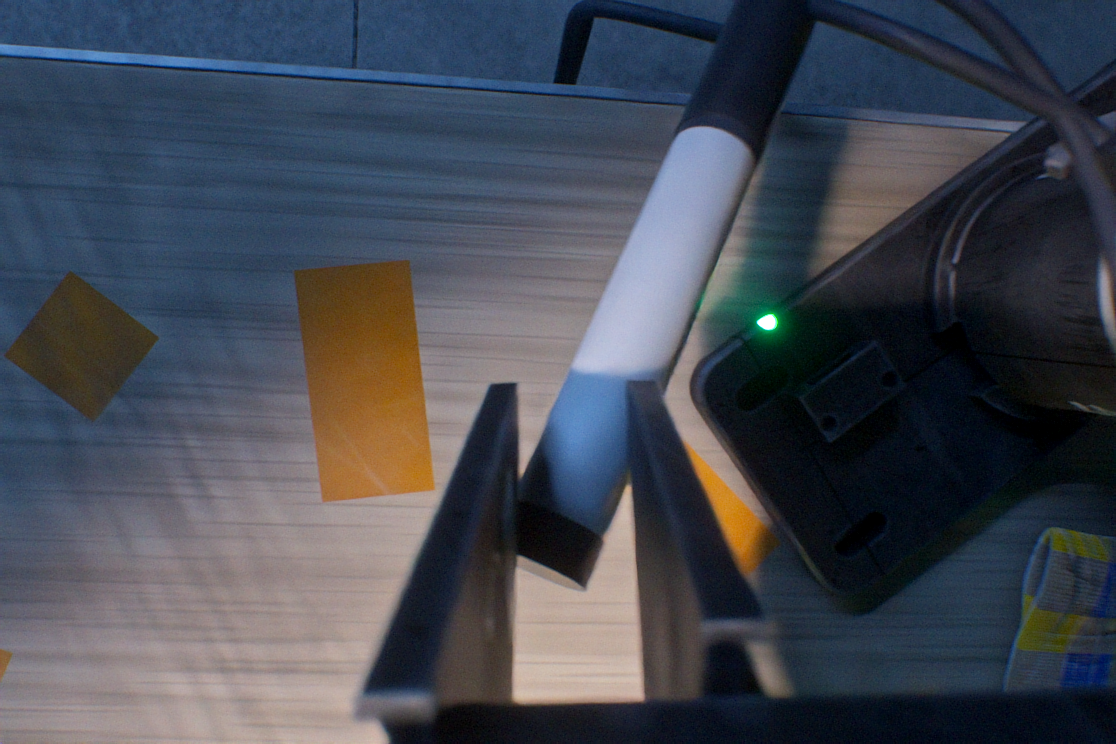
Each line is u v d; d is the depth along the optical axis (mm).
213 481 197
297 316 196
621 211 200
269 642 202
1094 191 138
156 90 188
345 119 193
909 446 201
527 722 51
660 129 200
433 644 50
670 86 987
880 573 203
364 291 196
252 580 200
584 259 201
